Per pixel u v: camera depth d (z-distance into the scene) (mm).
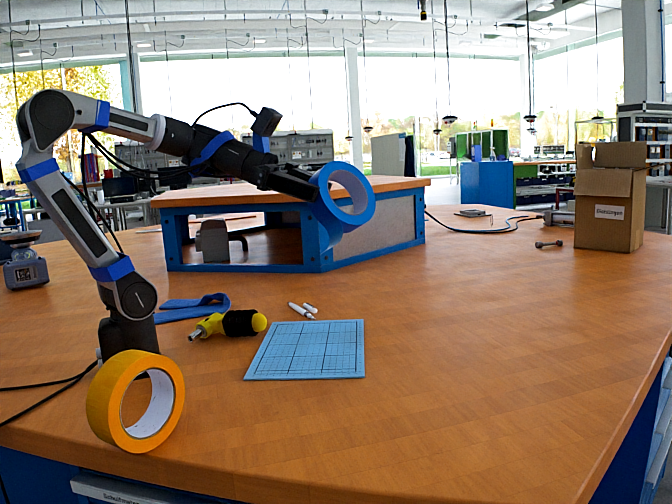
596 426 491
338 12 14438
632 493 1099
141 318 676
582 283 1031
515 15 17704
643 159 1344
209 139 741
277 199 1246
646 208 6481
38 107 545
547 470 430
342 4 15898
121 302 652
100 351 692
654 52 6053
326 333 828
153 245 1932
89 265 658
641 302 874
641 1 5914
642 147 1342
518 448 469
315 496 443
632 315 811
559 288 1007
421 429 521
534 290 1005
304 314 931
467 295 1004
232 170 738
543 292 987
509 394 581
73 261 1685
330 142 13688
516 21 16013
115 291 647
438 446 486
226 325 826
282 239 1876
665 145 5806
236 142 740
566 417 516
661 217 6356
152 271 1431
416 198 1555
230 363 731
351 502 434
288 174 708
